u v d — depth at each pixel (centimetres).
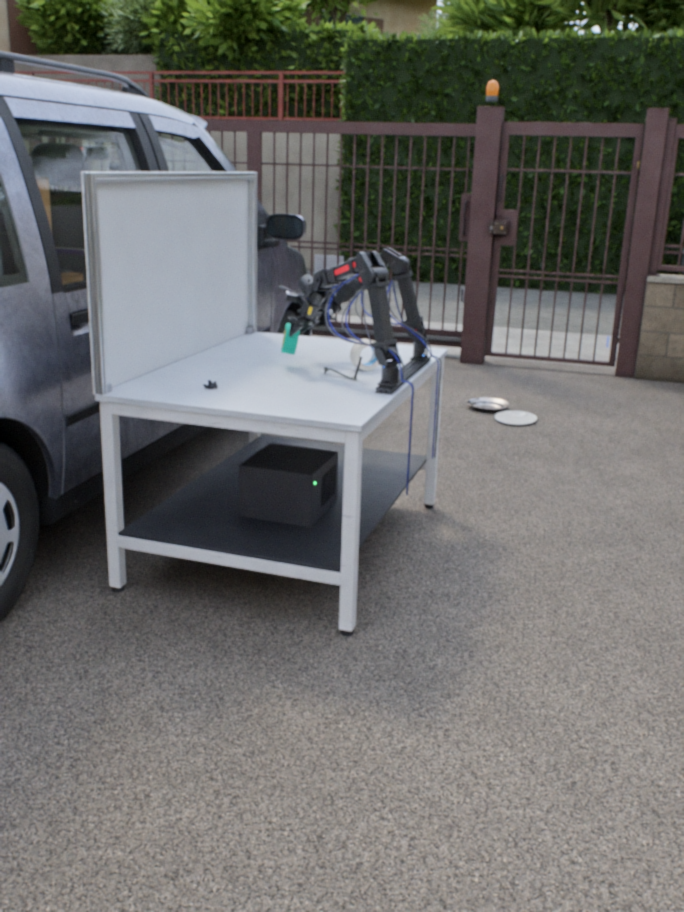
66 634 291.2
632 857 203.5
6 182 280.1
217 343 383.4
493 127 655.7
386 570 343.9
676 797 223.5
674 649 292.9
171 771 227.6
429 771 230.4
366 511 338.1
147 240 318.7
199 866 197.3
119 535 312.7
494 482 443.5
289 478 319.2
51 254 297.1
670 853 205.1
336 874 196.2
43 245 293.5
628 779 229.6
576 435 526.1
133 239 309.7
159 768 228.6
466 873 197.5
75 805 214.7
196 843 203.9
